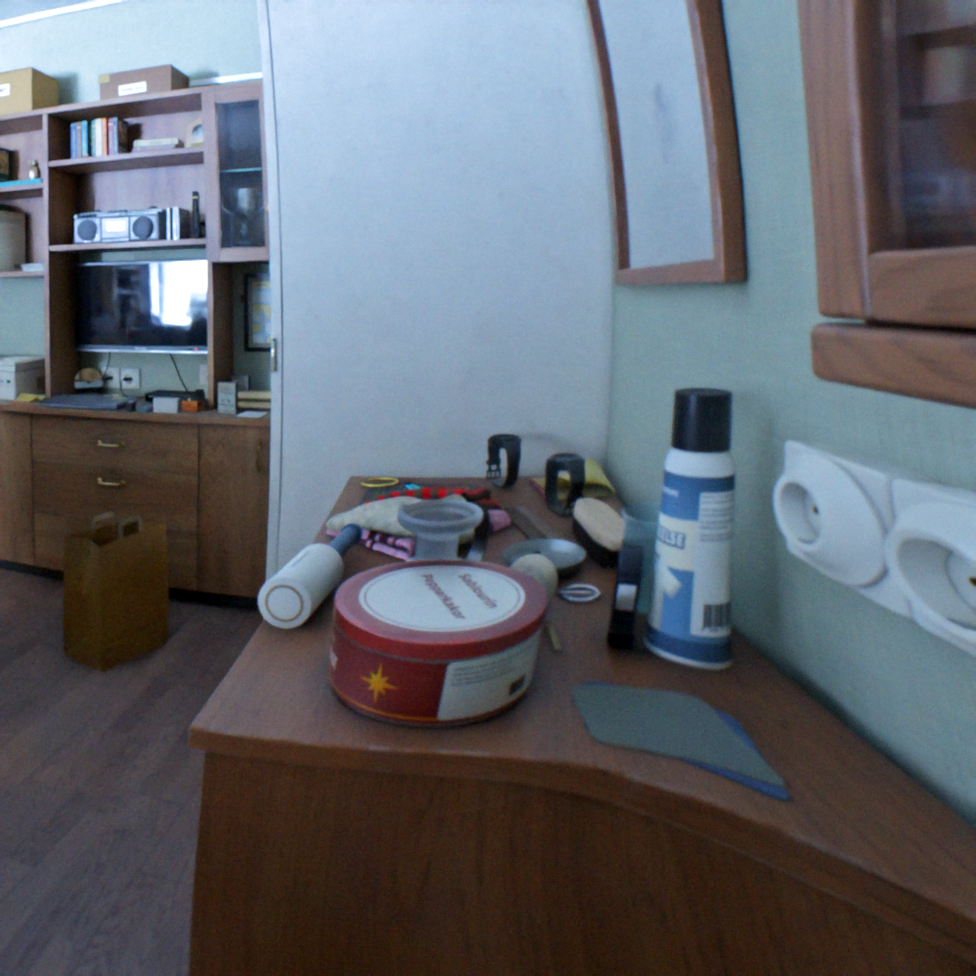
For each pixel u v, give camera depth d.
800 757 0.329
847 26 0.199
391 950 0.373
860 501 0.324
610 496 0.827
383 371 1.160
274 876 0.415
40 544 2.888
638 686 0.390
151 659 2.170
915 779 0.343
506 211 1.070
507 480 0.950
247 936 0.420
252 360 2.941
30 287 3.425
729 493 0.404
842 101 0.200
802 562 0.394
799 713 0.360
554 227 1.030
